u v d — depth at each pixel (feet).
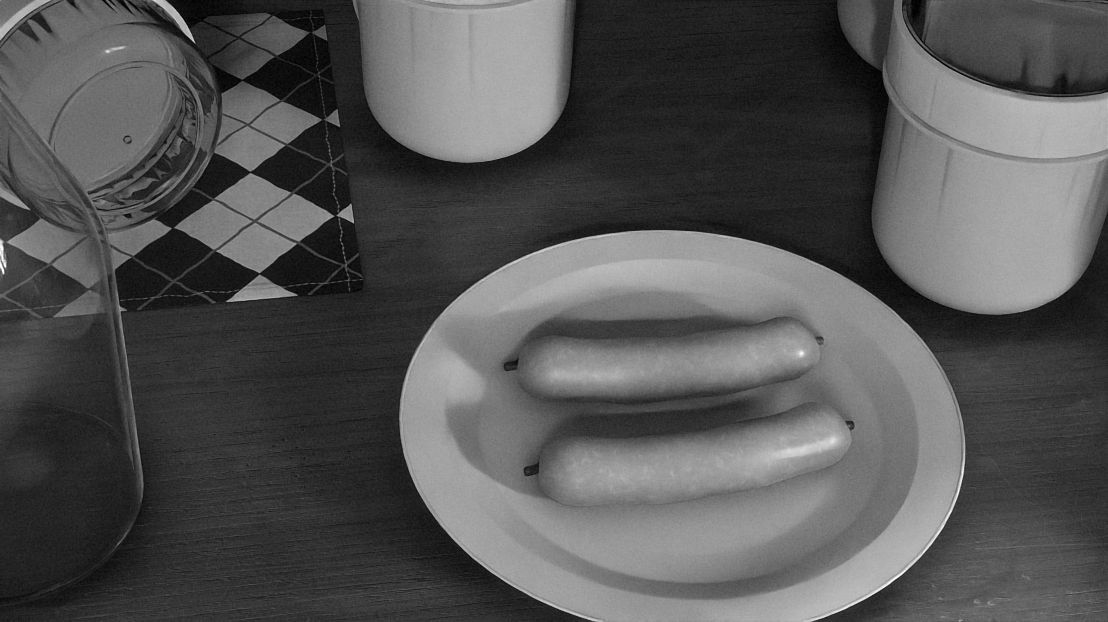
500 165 2.794
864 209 2.747
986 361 2.524
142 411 2.406
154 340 2.501
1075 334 2.568
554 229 2.692
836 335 2.491
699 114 2.901
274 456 2.357
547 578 2.159
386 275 2.609
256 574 2.221
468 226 2.691
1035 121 2.290
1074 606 2.226
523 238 2.676
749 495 2.302
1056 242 2.451
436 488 2.252
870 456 2.348
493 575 2.231
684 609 2.134
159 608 2.180
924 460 2.314
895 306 2.597
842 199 2.762
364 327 2.532
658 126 2.876
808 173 2.804
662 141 2.849
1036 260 2.464
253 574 2.220
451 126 2.687
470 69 2.618
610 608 2.130
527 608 2.197
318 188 2.737
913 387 2.406
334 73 2.947
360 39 2.737
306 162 2.780
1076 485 2.366
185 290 2.570
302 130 2.835
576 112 2.894
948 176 2.406
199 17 3.041
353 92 2.913
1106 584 2.252
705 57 3.011
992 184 2.381
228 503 2.299
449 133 2.696
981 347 2.543
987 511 2.330
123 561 2.228
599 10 3.098
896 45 2.390
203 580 2.211
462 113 2.670
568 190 2.757
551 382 2.357
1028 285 2.494
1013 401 2.471
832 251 2.677
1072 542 2.298
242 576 2.218
